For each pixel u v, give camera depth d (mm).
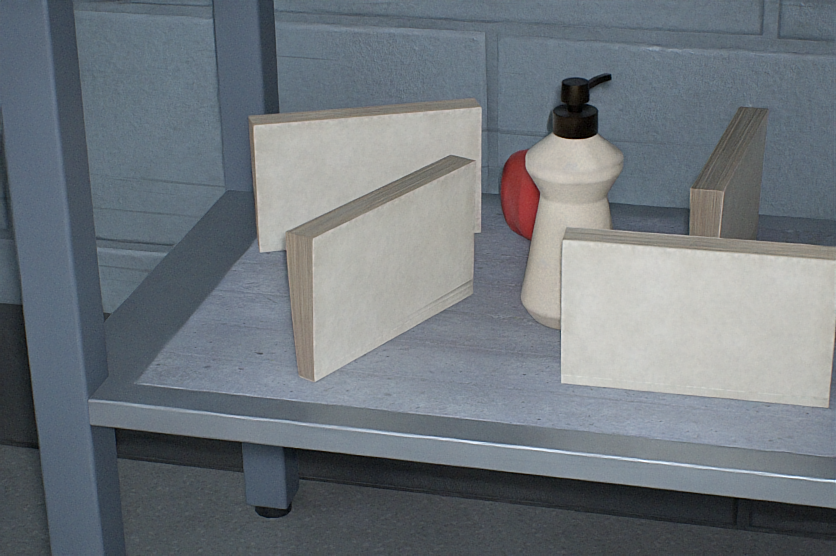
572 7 1565
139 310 1415
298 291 1282
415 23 1608
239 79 1585
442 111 1479
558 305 1353
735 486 1193
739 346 1249
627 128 1595
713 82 1560
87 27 1683
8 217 1786
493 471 1760
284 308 1411
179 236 1744
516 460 1225
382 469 1790
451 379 1303
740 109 1467
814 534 1707
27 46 1191
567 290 1261
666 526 1732
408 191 1328
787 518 1704
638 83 1577
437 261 1377
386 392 1288
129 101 1702
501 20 1585
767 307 1232
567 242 1246
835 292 1216
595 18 1564
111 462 1338
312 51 1639
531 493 1760
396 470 1786
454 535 1726
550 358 1329
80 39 1690
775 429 1231
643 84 1576
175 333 1379
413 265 1355
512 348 1344
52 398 1294
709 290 1237
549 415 1254
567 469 1218
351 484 1809
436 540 1719
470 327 1376
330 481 1814
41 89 1201
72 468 1314
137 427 1289
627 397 1275
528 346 1346
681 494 1721
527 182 1472
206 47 1662
